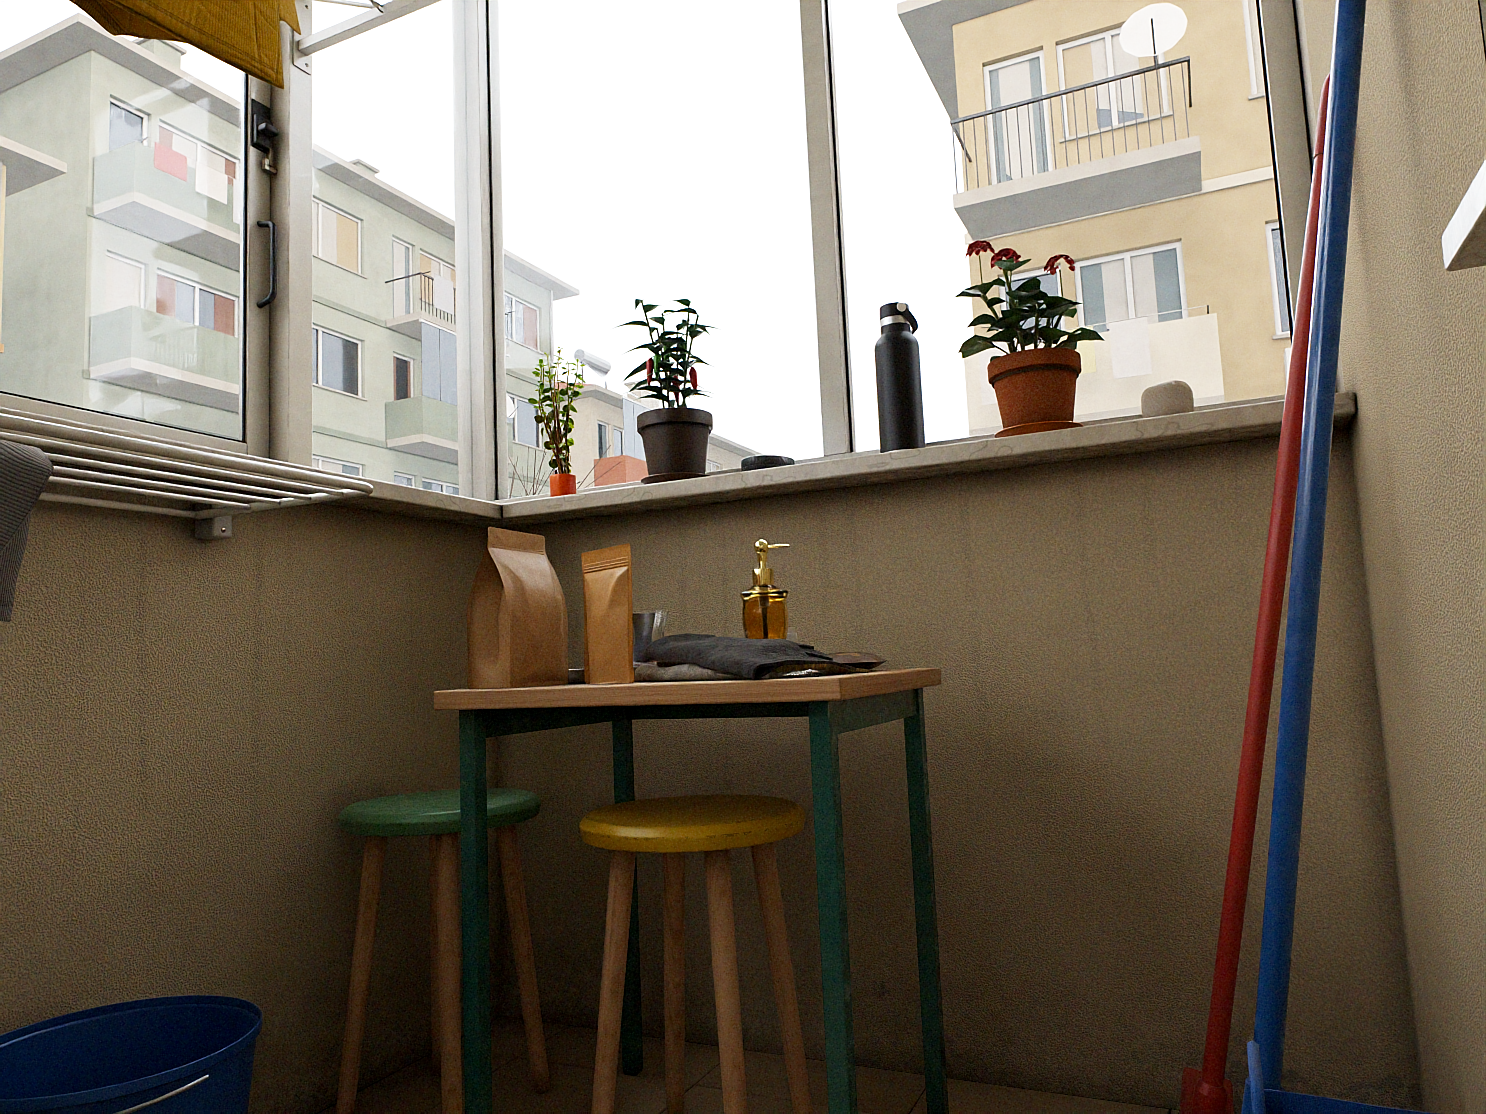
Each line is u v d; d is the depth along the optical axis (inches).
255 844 56.60
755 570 57.24
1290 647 33.66
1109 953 56.59
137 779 50.78
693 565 69.93
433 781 69.73
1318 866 52.55
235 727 56.07
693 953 67.73
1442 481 34.01
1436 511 35.28
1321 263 34.09
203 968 53.15
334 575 63.33
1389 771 50.53
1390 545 44.60
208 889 53.79
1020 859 59.04
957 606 61.75
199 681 54.32
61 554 48.33
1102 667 57.87
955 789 60.98
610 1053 49.12
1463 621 32.92
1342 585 53.02
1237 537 55.34
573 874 72.30
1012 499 60.79
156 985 50.78
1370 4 38.44
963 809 60.68
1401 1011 50.55
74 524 49.00
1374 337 43.86
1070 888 57.73
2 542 35.80
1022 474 60.64
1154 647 56.75
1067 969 57.48
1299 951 52.64
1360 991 51.36
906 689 50.91
